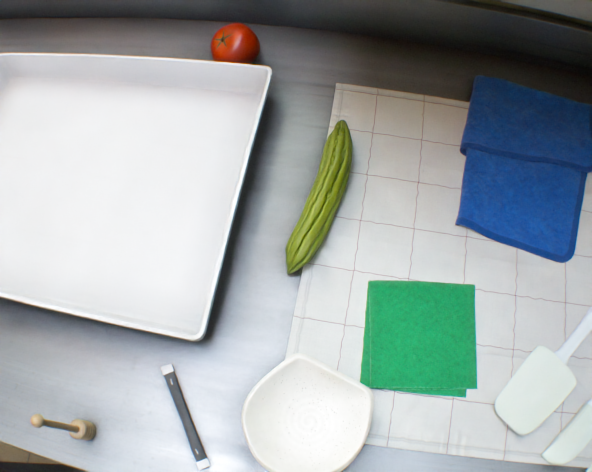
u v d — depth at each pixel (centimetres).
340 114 63.1
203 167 60.4
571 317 51.7
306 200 58.5
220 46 62.6
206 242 56.5
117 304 54.0
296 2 65.2
